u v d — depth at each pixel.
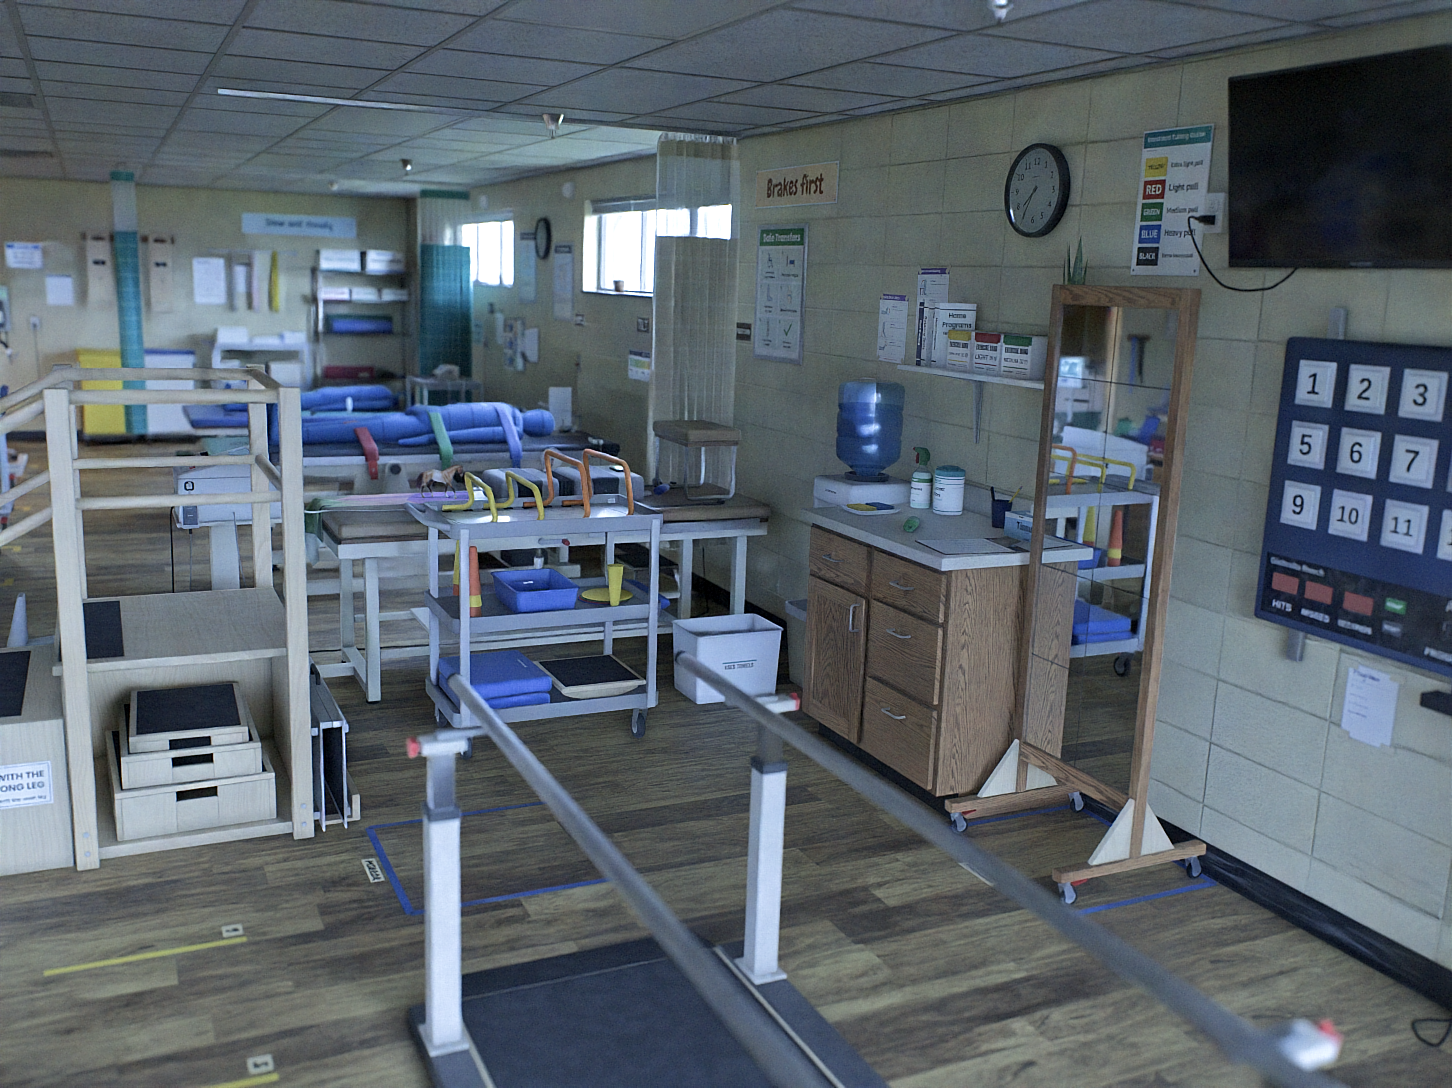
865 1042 3.102
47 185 12.234
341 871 3.883
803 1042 3.031
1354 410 3.406
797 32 3.770
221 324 13.114
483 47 4.210
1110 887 3.953
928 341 4.948
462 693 3.018
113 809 4.112
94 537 8.370
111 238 12.532
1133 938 3.646
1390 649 3.350
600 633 5.759
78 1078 2.863
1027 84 4.581
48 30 4.180
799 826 4.316
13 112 6.639
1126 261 4.231
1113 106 4.245
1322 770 3.651
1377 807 3.498
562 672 5.082
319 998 3.207
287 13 3.755
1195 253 3.958
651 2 3.424
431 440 7.219
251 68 4.848
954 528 4.680
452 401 10.906
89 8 3.777
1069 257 4.318
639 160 7.897
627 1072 2.886
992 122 4.814
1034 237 4.612
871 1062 3.023
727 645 5.499
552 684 5.161
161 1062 2.930
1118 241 4.259
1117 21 3.460
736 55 4.197
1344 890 3.608
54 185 12.258
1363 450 3.380
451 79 4.948
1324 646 3.622
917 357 5.004
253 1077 2.888
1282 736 3.770
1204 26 3.484
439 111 5.797
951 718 4.308
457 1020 2.953
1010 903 3.828
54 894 3.682
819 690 5.003
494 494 5.693
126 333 10.120
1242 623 3.881
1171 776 4.179
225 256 13.005
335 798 4.299
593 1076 2.867
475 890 3.793
